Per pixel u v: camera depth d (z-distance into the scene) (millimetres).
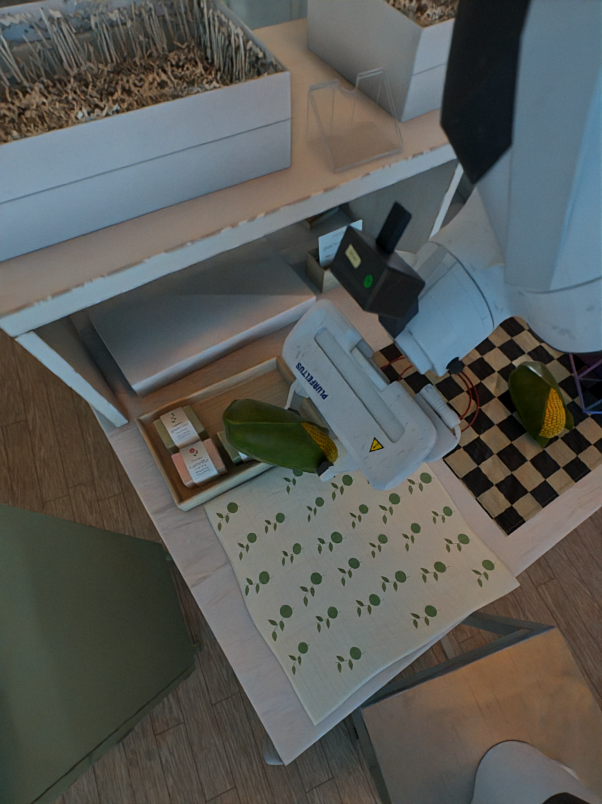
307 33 396
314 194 325
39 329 303
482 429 477
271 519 418
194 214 306
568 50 77
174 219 303
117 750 922
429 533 424
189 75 334
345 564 406
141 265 288
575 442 478
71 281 274
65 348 354
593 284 126
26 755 344
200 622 1036
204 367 484
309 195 323
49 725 383
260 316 481
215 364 487
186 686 980
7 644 371
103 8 299
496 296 188
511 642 475
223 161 300
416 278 159
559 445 475
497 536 429
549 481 457
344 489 436
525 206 114
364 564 407
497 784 387
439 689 443
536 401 440
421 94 355
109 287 288
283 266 514
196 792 903
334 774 933
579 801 327
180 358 451
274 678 364
